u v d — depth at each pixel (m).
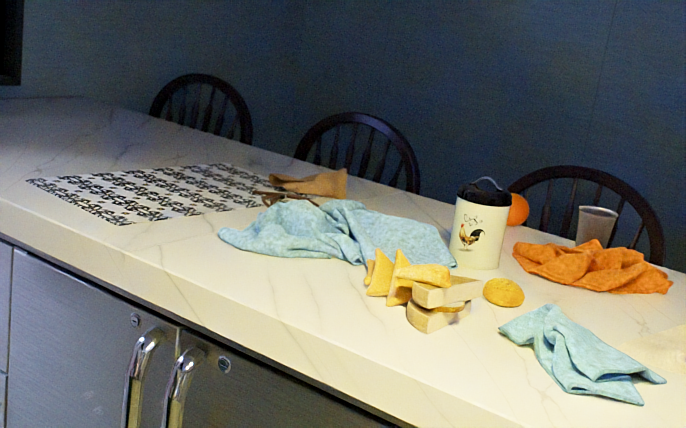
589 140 3.057
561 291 1.565
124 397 1.440
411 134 3.483
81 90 2.848
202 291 1.339
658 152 2.923
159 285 1.395
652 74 2.901
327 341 1.205
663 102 2.892
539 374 1.190
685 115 2.856
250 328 1.289
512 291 1.434
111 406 1.560
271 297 1.328
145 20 2.993
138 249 1.459
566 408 1.099
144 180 1.898
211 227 1.638
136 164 2.044
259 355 1.335
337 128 2.644
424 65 3.407
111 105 2.775
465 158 3.354
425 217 1.948
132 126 2.487
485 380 1.146
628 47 2.935
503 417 1.057
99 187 1.789
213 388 1.396
